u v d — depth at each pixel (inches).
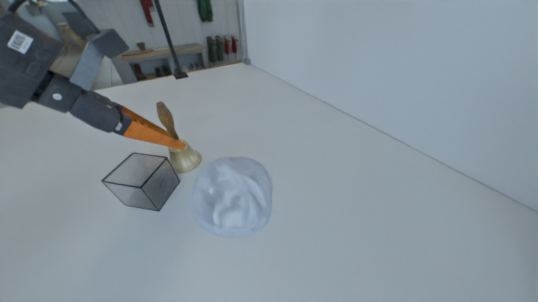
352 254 11.53
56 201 14.51
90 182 15.94
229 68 39.04
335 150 19.00
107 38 9.22
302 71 28.60
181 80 33.93
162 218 13.40
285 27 28.12
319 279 10.54
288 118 23.77
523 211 13.72
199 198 12.81
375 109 21.10
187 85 32.14
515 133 13.14
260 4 30.95
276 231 12.65
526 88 12.05
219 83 32.78
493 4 11.90
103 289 10.23
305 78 28.62
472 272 10.78
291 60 29.74
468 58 13.68
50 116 24.36
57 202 14.44
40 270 10.93
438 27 14.38
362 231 12.63
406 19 15.82
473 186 15.47
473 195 14.80
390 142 19.96
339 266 11.03
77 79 10.39
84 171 16.91
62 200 14.58
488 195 14.79
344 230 12.68
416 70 16.56
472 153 15.49
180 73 34.70
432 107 16.60
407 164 17.44
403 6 15.66
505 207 13.97
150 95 29.13
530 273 10.73
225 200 12.09
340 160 17.88
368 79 20.48
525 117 12.52
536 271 10.80
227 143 19.93
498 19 11.96
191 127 22.28
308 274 10.73
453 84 14.88
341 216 13.47
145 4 97.71
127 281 10.50
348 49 21.11
